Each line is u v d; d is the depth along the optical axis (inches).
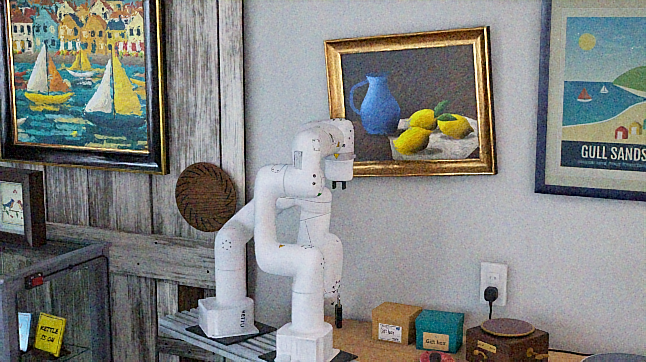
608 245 98.31
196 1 112.22
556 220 100.17
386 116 105.68
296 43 109.58
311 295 91.64
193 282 117.53
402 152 105.59
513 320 97.88
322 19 107.74
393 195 107.53
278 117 112.11
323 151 90.69
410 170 105.14
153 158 116.80
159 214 119.38
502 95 100.46
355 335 105.74
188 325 104.69
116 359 125.92
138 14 114.88
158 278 119.73
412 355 99.56
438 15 101.99
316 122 98.15
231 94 112.15
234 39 110.80
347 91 107.16
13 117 125.38
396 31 104.27
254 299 117.58
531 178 100.58
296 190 90.19
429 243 106.62
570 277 100.52
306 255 91.27
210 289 118.37
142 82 116.24
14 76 124.56
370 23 105.39
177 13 113.58
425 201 106.02
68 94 121.31
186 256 117.35
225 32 111.15
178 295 120.84
